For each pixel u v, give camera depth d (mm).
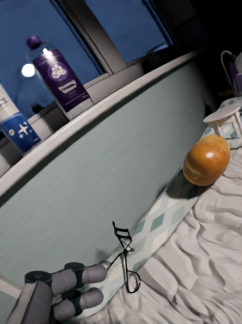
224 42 814
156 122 429
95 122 325
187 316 98
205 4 683
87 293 84
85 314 140
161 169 449
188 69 525
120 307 133
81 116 283
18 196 243
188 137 525
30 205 256
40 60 282
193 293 113
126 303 135
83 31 445
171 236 183
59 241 288
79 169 310
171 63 427
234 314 79
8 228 231
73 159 302
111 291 157
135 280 155
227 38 870
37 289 55
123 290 150
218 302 94
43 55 283
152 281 145
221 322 79
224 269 116
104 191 346
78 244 312
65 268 86
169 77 459
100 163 337
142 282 149
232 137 269
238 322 72
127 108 371
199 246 152
